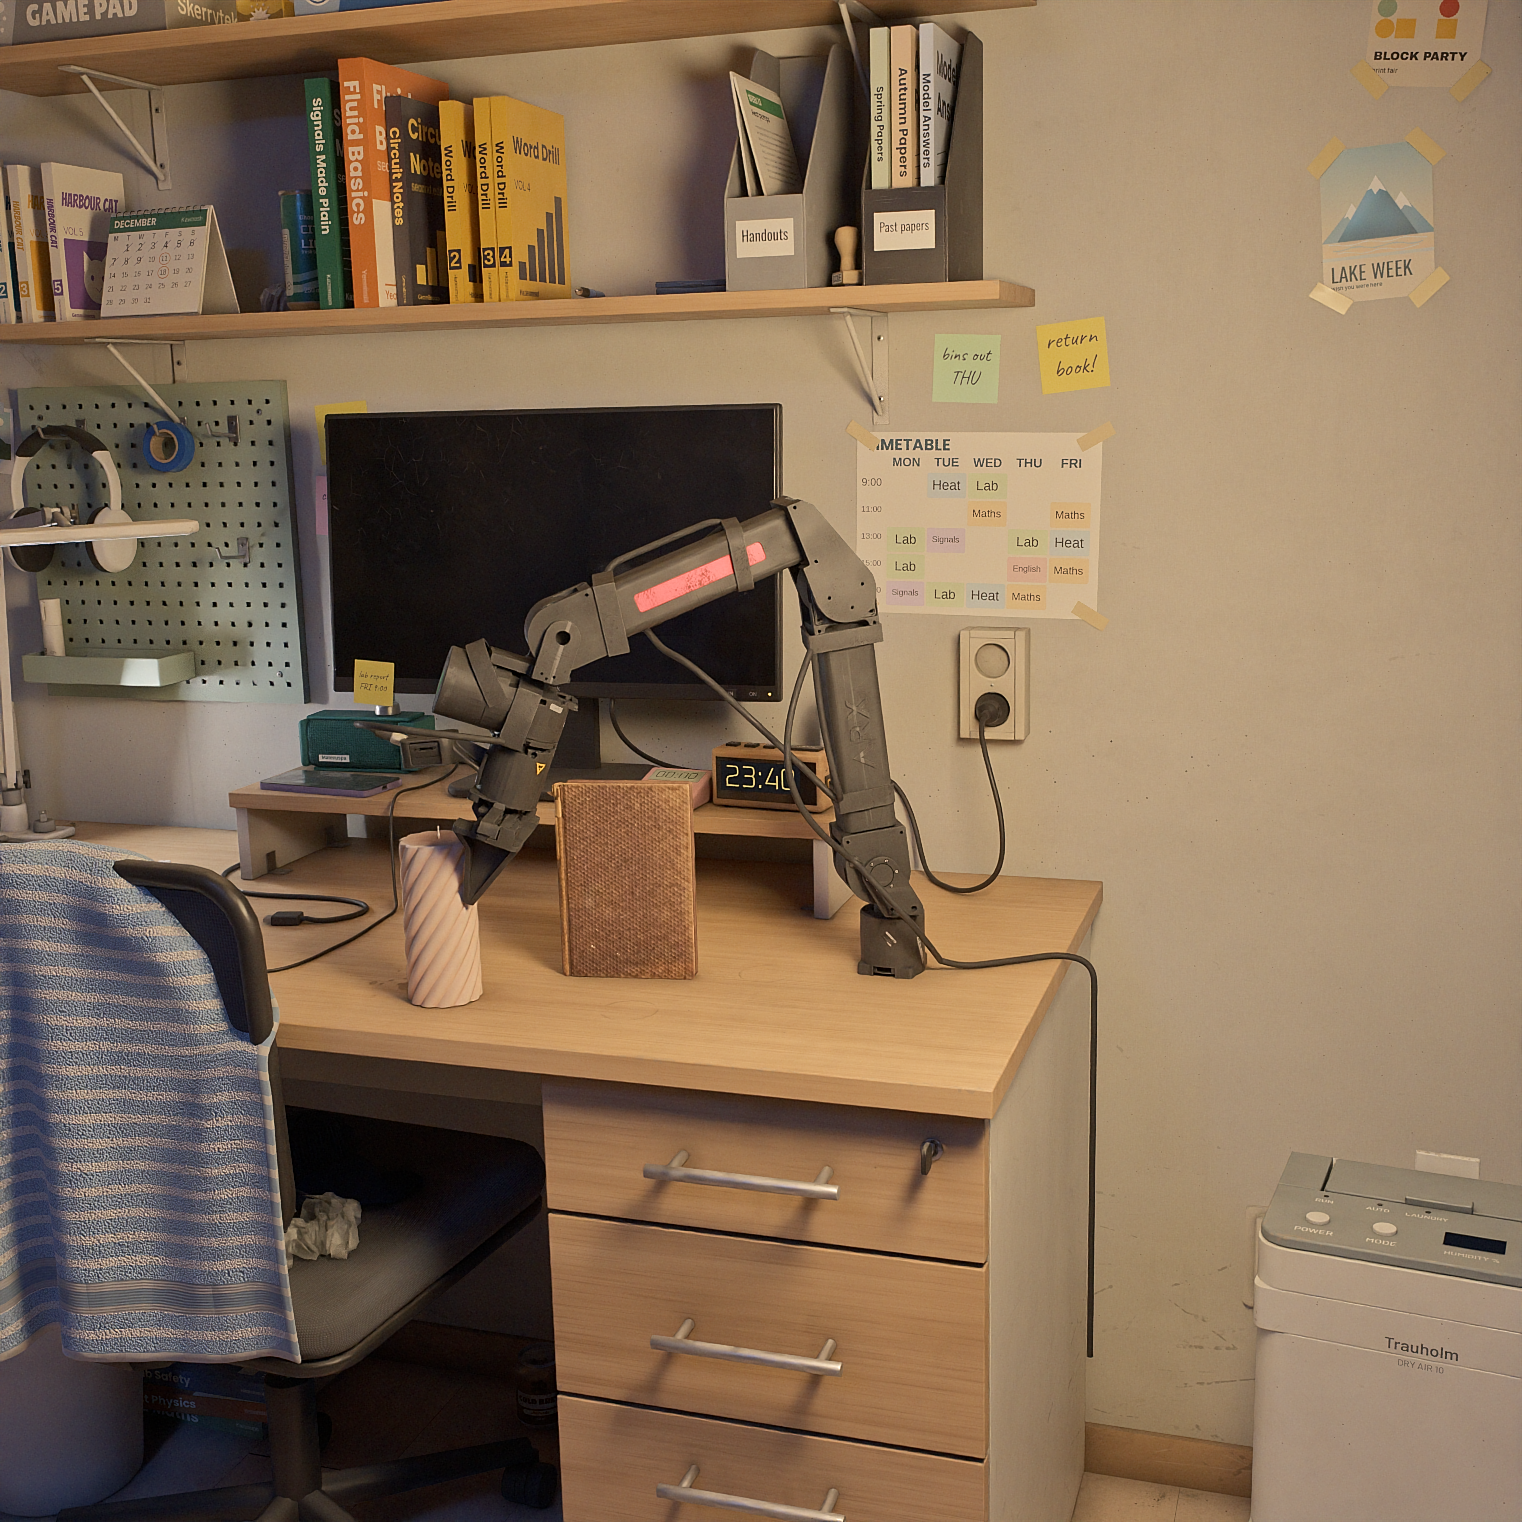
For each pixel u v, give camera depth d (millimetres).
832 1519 1522
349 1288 1693
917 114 1763
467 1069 2246
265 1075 1525
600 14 1848
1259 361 1865
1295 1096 2003
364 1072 2296
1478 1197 1730
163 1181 1586
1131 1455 2138
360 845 2259
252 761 2346
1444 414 1820
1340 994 1965
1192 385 1890
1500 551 1828
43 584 2376
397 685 2077
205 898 1515
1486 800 1879
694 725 2142
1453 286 1795
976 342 1950
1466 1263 1602
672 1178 1505
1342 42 1783
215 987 1538
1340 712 1908
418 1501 2136
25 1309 1648
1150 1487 2127
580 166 2052
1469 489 1826
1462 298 1794
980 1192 1468
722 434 1934
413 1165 1962
